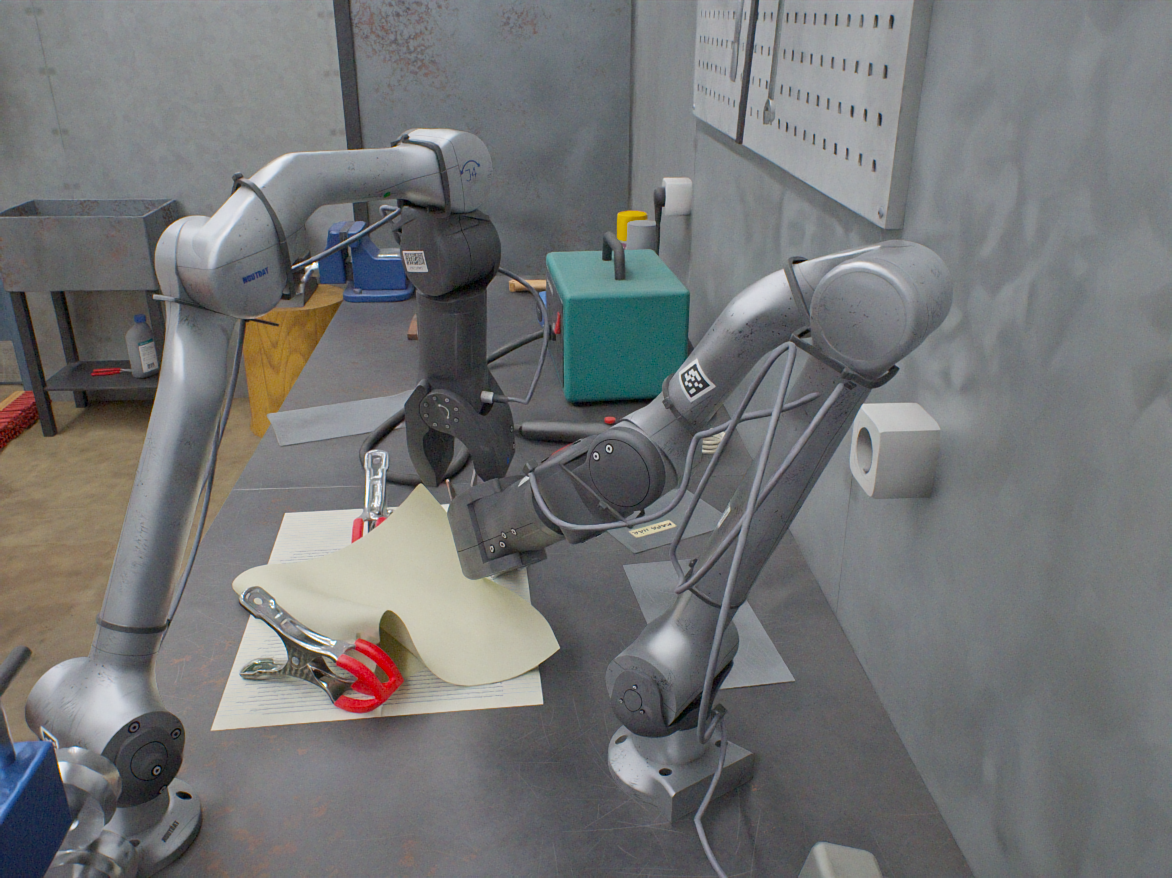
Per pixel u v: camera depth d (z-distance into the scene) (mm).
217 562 1171
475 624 1033
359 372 1778
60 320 3929
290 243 732
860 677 969
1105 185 561
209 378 725
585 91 2792
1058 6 607
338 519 1267
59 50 3626
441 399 944
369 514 1157
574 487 784
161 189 3833
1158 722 528
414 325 1999
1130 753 553
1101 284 567
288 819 802
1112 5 553
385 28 2699
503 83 2770
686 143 1938
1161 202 514
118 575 723
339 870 755
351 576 1103
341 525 1252
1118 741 563
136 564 720
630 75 2862
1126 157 542
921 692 840
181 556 743
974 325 724
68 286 3570
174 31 3622
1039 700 647
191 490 731
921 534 830
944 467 781
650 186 2484
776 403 608
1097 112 568
